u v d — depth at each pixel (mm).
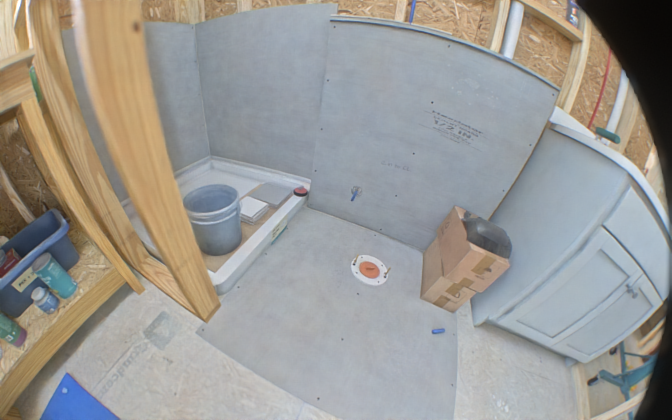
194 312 673
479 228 545
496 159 562
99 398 454
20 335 340
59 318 445
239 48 834
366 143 810
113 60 167
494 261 519
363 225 1094
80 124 397
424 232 931
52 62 236
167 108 978
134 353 579
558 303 391
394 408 502
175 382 536
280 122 1047
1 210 478
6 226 520
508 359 572
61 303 468
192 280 528
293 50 754
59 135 356
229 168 1400
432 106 585
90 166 480
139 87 220
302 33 682
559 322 412
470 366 576
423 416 476
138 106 235
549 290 391
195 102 1121
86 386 467
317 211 1201
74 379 467
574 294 338
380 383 559
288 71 836
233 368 586
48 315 431
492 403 468
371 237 1051
